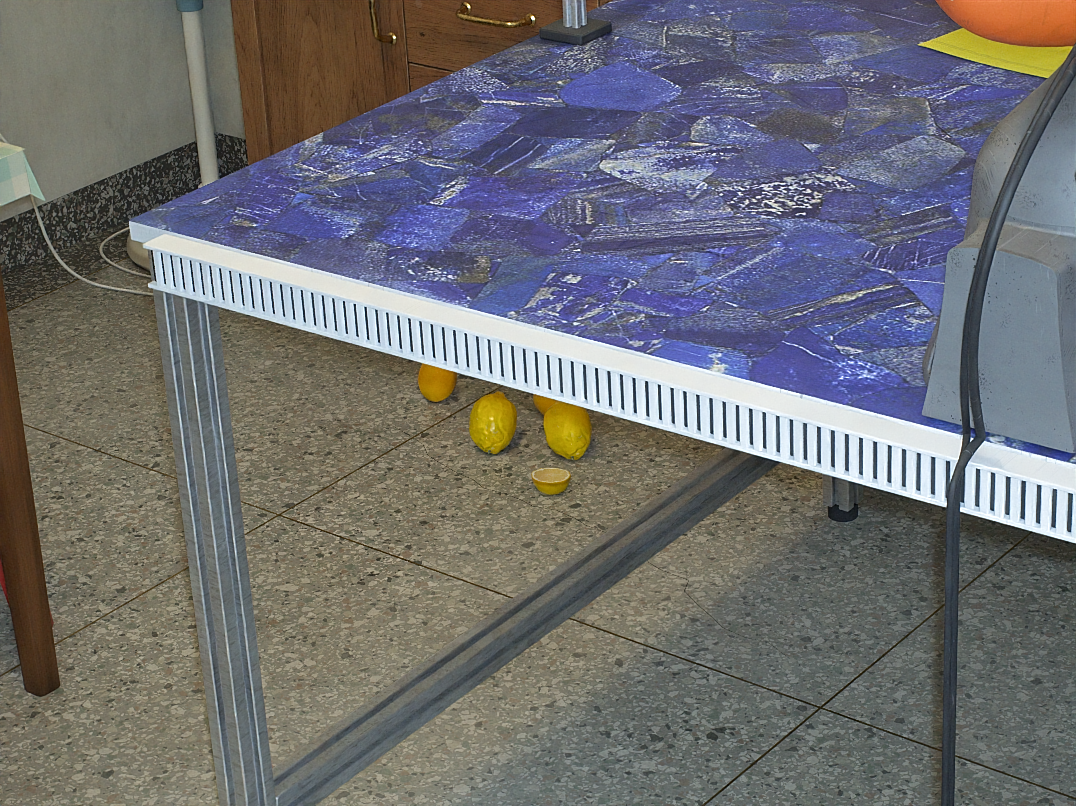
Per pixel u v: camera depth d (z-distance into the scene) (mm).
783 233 2298
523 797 3078
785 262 2236
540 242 2309
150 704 3315
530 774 3122
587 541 3649
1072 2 1785
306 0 4159
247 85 4315
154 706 3310
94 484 3896
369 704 2872
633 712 3236
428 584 3561
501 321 2160
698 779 3093
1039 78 2645
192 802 3107
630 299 2181
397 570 3602
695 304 2164
